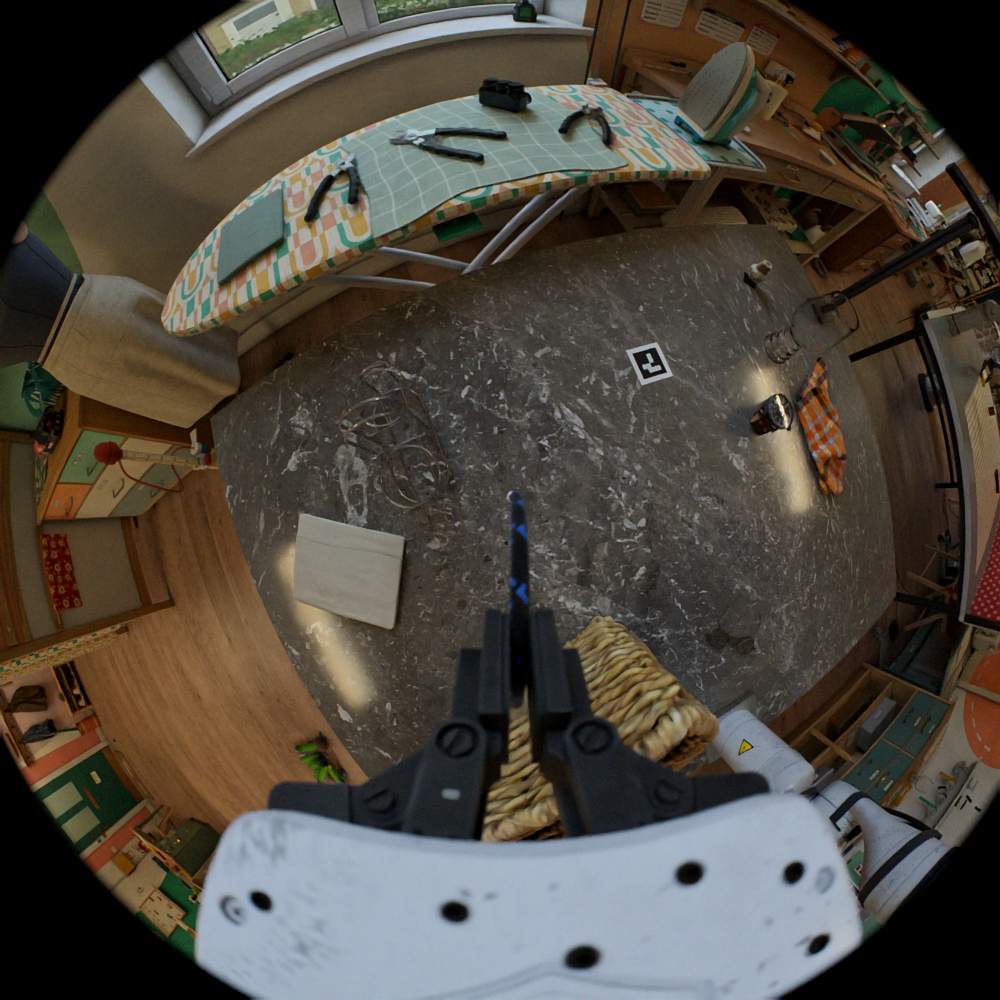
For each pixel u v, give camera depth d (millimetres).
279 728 1219
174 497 1207
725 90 201
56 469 372
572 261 453
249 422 443
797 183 487
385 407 448
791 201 1167
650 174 357
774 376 461
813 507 462
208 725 1205
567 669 86
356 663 446
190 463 683
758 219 965
